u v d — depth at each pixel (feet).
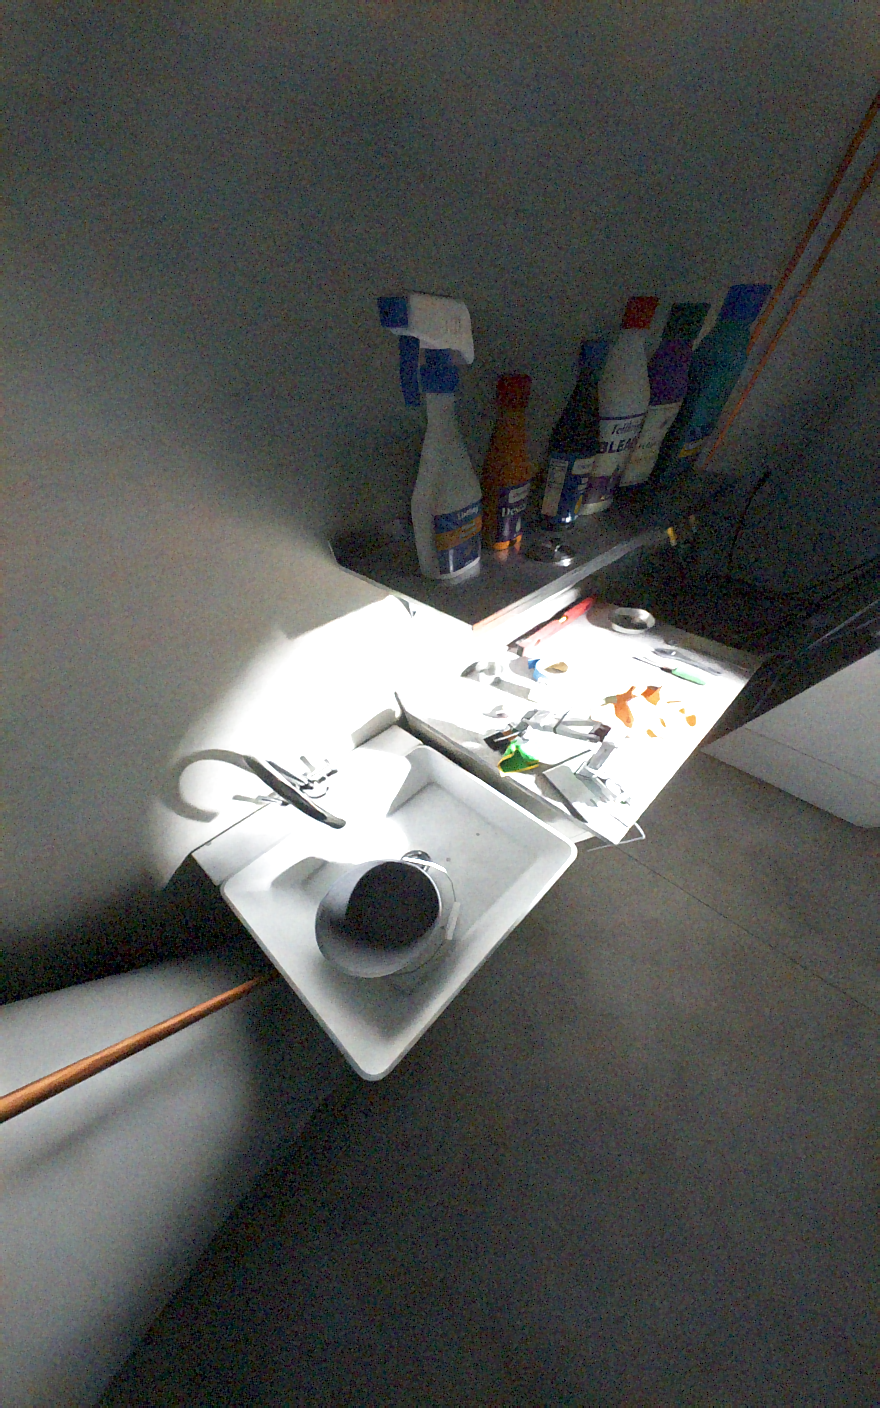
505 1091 3.370
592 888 4.548
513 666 3.357
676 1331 2.582
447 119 0.922
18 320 0.718
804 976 3.955
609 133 1.186
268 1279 2.716
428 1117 3.260
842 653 4.038
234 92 0.708
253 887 2.473
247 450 1.113
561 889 4.539
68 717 1.293
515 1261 2.770
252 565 1.365
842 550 7.947
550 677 3.068
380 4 0.749
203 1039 1.704
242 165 0.769
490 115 0.970
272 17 0.682
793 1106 3.311
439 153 0.954
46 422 0.825
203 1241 1.472
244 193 0.794
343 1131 3.204
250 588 1.422
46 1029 1.359
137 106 0.655
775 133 1.622
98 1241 1.047
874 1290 2.692
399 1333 2.574
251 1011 2.070
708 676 3.273
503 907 2.667
